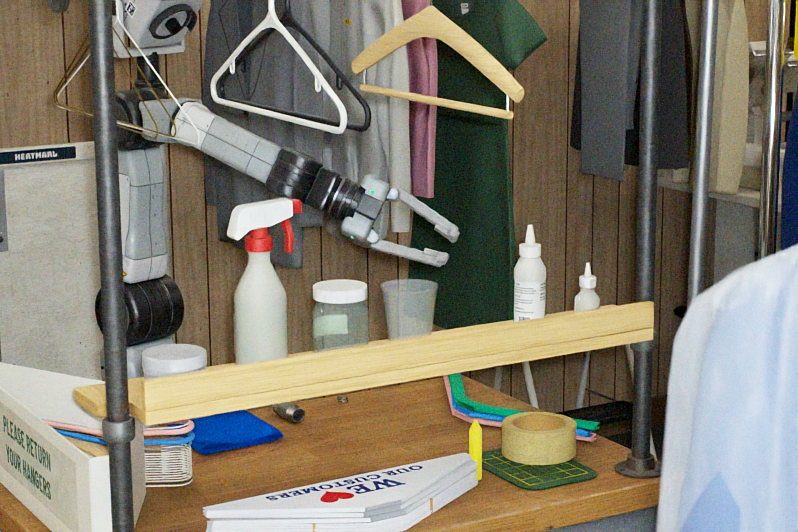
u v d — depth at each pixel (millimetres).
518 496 2372
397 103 4169
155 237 2957
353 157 4409
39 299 4153
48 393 2473
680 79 4638
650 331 2378
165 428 2388
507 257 4505
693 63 4874
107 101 1944
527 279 2333
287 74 4068
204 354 2092
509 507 2329
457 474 2360
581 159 4932
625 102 4724
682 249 5536
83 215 4170
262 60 4170
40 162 4081
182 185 4598
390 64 4206
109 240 1978
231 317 4748
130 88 4473
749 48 4940
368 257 4937
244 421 2667
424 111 4262
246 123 4289
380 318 4997
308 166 2655
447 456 2406
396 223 4236
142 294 2943
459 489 2382
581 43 4865
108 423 2024
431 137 4239
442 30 2339
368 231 2662
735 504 934
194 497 2377
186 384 2027
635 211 5408
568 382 5399
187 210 4619
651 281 2403
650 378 2436
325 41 4483
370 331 4988
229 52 4316
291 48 4051
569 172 5247
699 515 952
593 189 5307
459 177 4610
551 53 5130
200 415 2044
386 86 4212
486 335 2236
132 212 2915
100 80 1938
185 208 4615
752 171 5040
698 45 4851
